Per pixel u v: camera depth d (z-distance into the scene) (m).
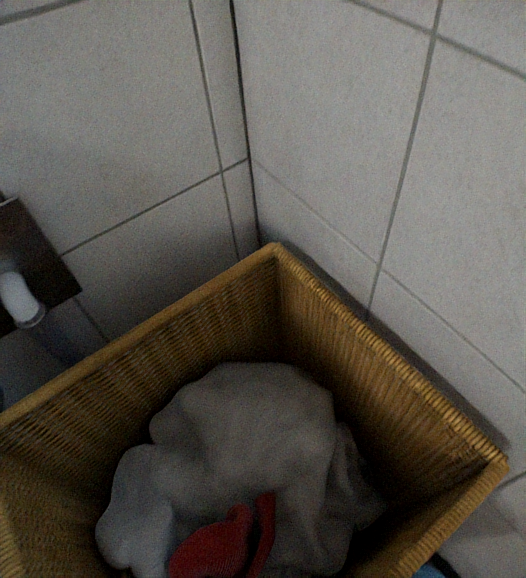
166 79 0.364
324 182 0.385
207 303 0.466
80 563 0.393
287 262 0.458
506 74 0.199
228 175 0.483
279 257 0.466
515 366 0.304
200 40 0.359
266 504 0.403
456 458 0.385
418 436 0.423
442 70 0.227
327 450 0.441
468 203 0.263
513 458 0.364
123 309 0.521
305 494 0.427
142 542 0.387
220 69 0.390
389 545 0.431
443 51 0.220
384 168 0.310
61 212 0.385
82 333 0.504
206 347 0.514
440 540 0.299
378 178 0.321
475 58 0.208
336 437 0.465
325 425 0.452
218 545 0.371
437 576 0.631
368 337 0.398
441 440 0.388
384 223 0.344
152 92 0.364
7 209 0.337
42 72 0.298
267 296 0.537
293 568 0.432
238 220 0.544
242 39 0.371
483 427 0.380
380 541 0.504
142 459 0.445
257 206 0.542
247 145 0.473
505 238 0.253
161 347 0.458
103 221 0.420
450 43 0.215
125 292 0.504
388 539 0.461
